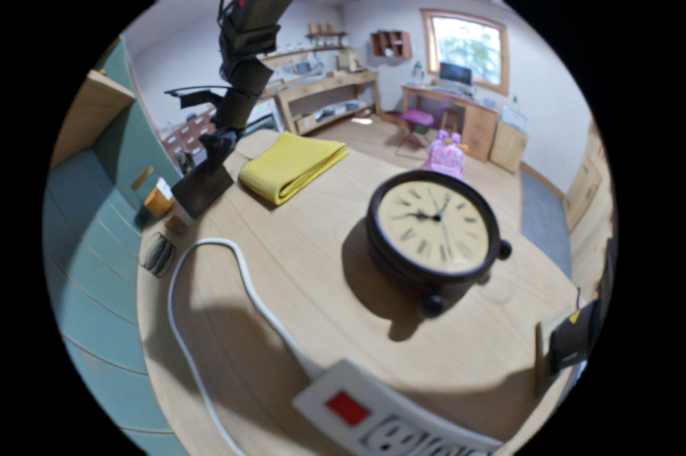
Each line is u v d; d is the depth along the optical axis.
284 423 0.081
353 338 0.123
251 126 1.825
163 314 0.155
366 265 0.160
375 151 1.983
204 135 0.196
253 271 0.177
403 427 0.053
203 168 0.250
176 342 0.130
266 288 0.163
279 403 0.093
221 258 0.197
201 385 0.097
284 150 0.301
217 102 0.195
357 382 0.079
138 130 0.213
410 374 0.095
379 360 0.108
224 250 0.204
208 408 0.079
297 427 0.078
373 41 1.593
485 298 0.113
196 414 0.074
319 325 0.134
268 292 0.160
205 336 0.136
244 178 0.271
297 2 0.958
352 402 0.070
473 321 0.105
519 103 0.873
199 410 0.079
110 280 0.123
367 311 0.134
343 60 1.923
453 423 0.054
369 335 0.122
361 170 0.252
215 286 0.173
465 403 0.063
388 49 1.547
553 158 0.817
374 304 0.137
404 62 1.738
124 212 0.242
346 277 0.157
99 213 0.137
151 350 0.119
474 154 1.612
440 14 0.653
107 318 0.079
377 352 0.112
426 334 0.112
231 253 0.199
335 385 0.080
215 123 0.217
